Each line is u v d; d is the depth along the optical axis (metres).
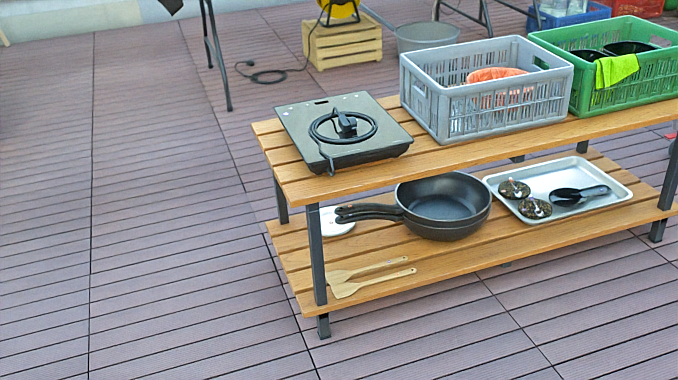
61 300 1.961
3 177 2.664
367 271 1.803
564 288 1.885
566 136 1.671
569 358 1.652
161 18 4.533
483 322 1.782
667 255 1.991
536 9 3.484
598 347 1.679
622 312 1.786
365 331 1.776
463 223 1.816
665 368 1.608
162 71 3.663
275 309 1.874
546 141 1.653
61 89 3.503
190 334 1.803
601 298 1.840
